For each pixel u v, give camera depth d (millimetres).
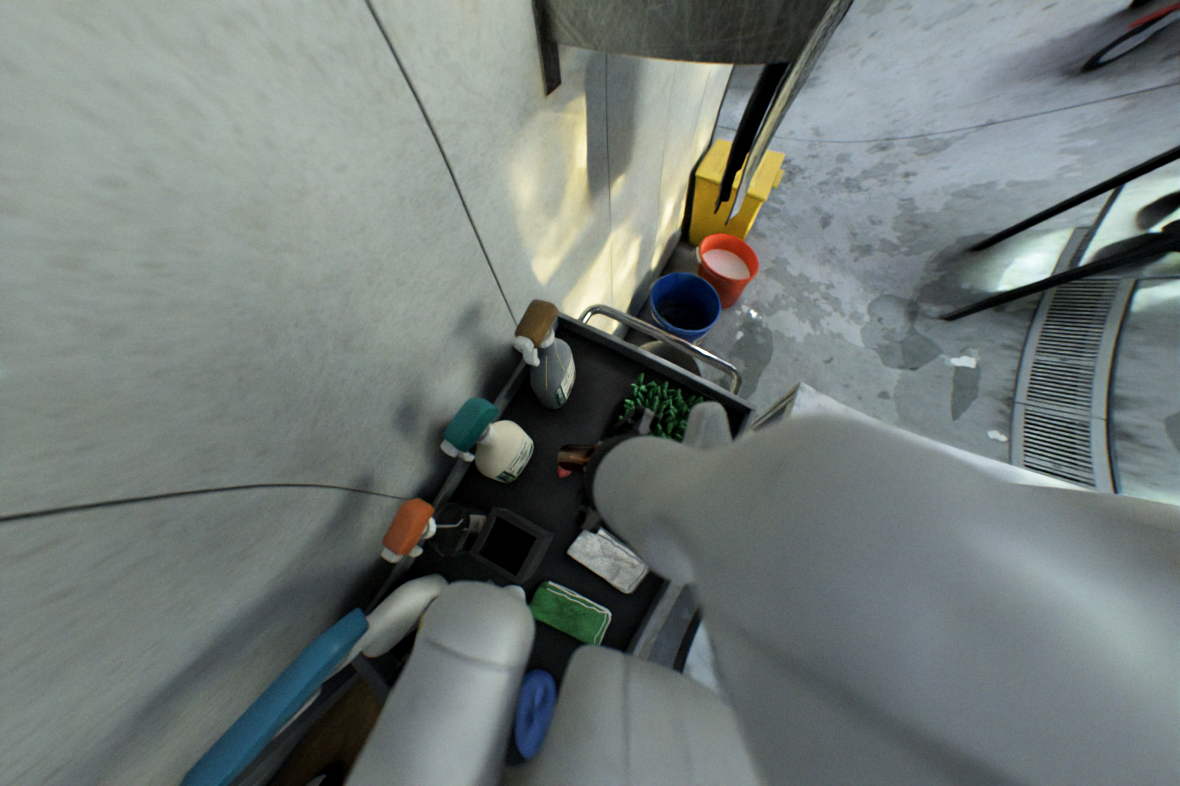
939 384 1399
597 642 464
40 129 182
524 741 431
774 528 58
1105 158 1794
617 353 684
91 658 297
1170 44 1997
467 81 304
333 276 275
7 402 206
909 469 54
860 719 52
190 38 195
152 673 337
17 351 199
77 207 190
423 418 518
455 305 477
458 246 422
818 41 438
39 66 180
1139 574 50
